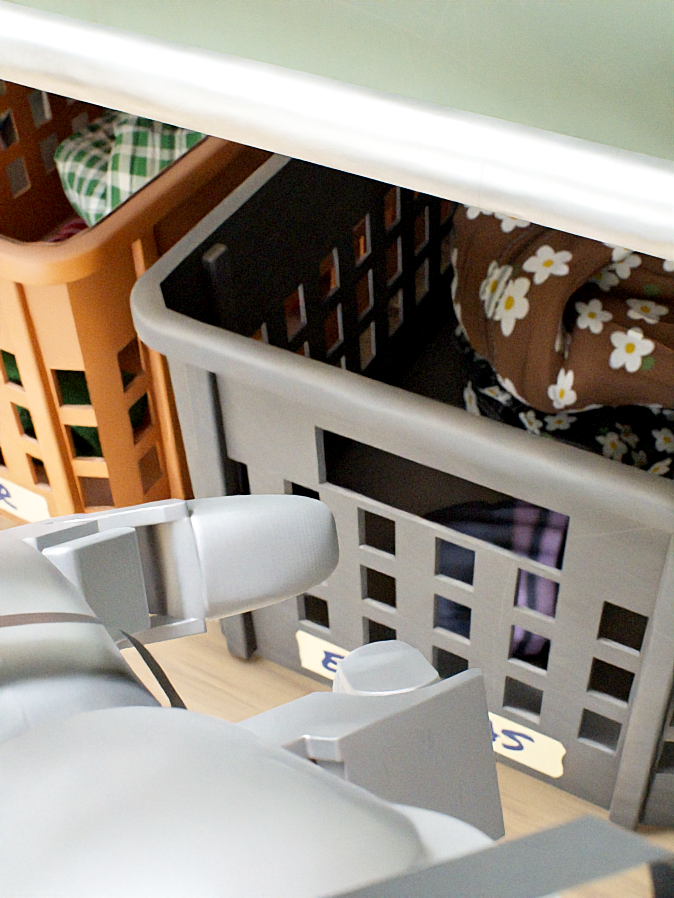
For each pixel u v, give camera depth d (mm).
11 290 525
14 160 816
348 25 294
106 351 557
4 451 630
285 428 480
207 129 240
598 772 523
